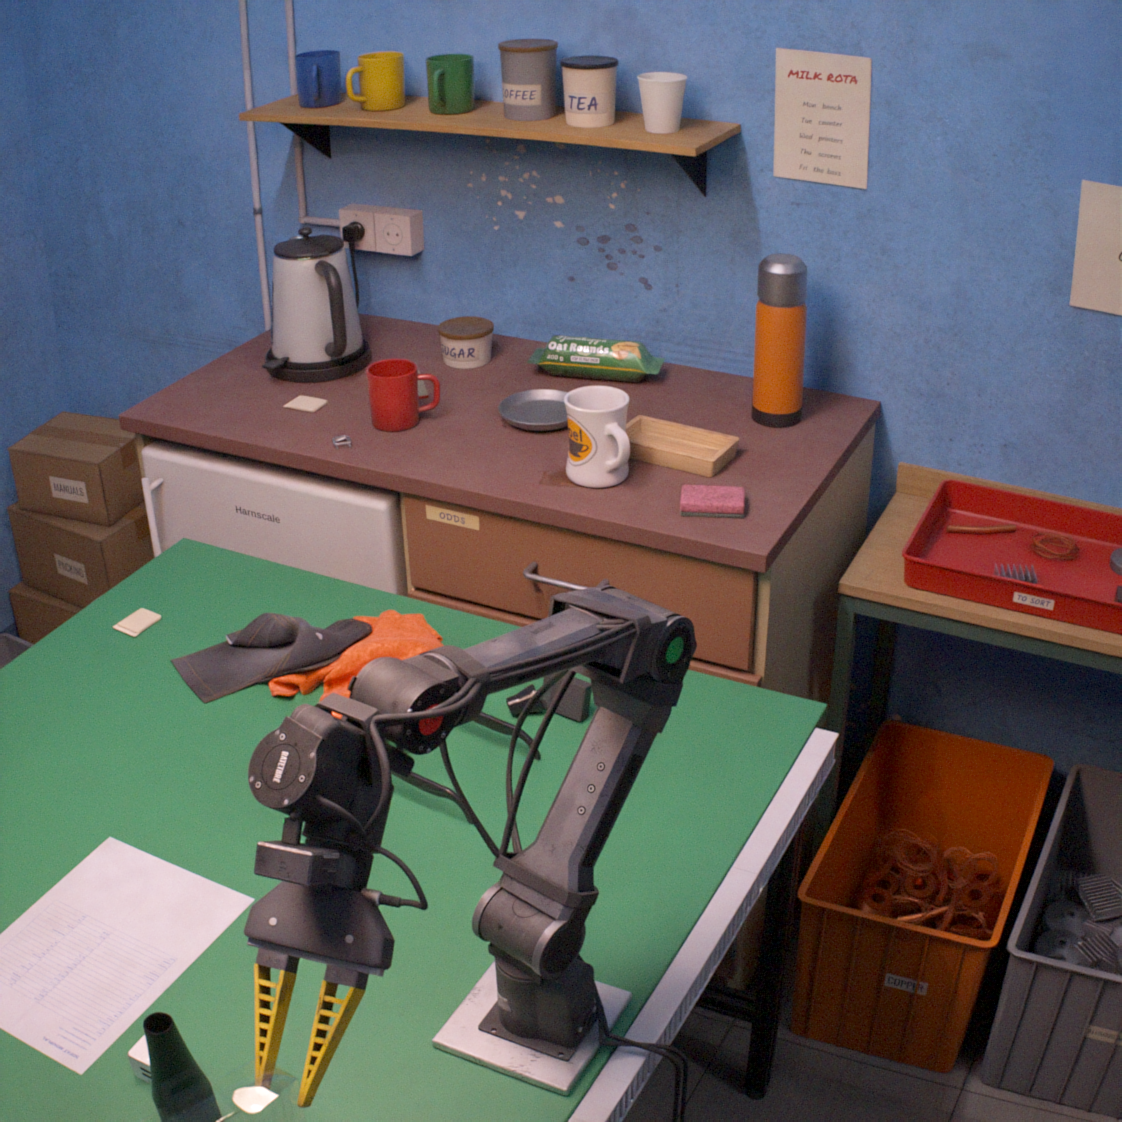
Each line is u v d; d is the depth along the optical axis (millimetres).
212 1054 1265
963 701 2434
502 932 1222
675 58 2133
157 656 1870
